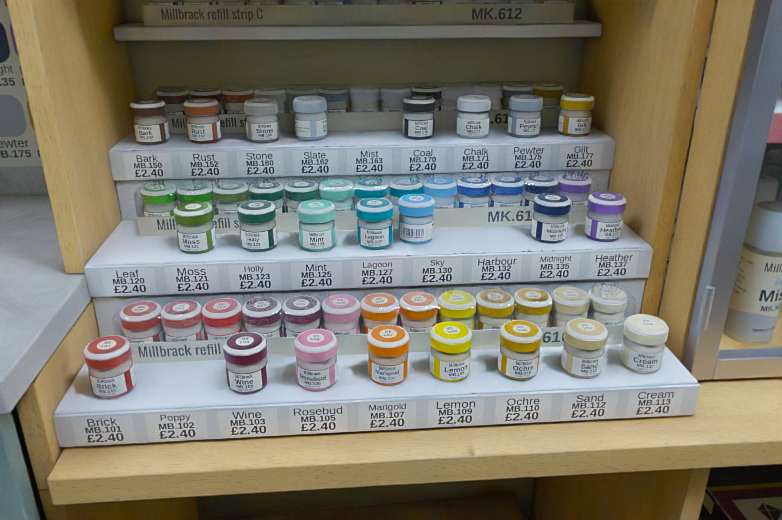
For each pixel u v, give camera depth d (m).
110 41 0.688
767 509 0.678
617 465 0.542
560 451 0.533
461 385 0.553
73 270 0.597
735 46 0.525
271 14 0.706
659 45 0.608
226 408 0.529
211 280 0.608
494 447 0.535
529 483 1.059
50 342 0.521
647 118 0.635
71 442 0.530
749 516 0.669
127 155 0.671
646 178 0.641
